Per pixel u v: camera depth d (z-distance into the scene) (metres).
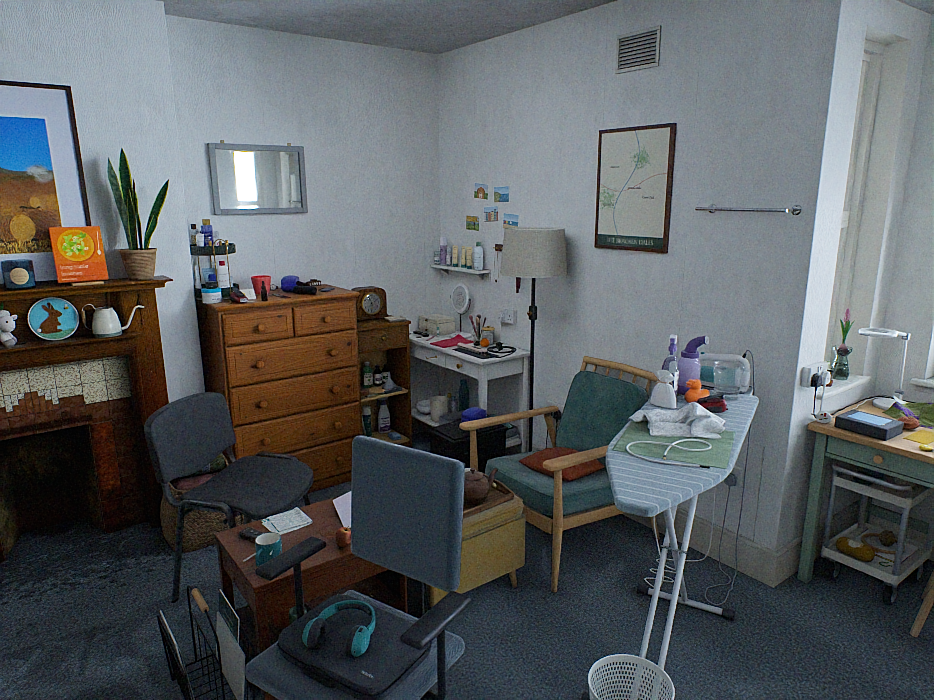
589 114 3.299
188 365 3.426
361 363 4.295
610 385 3.221
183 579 2.924
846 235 2.955
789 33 2.465
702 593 2.805
